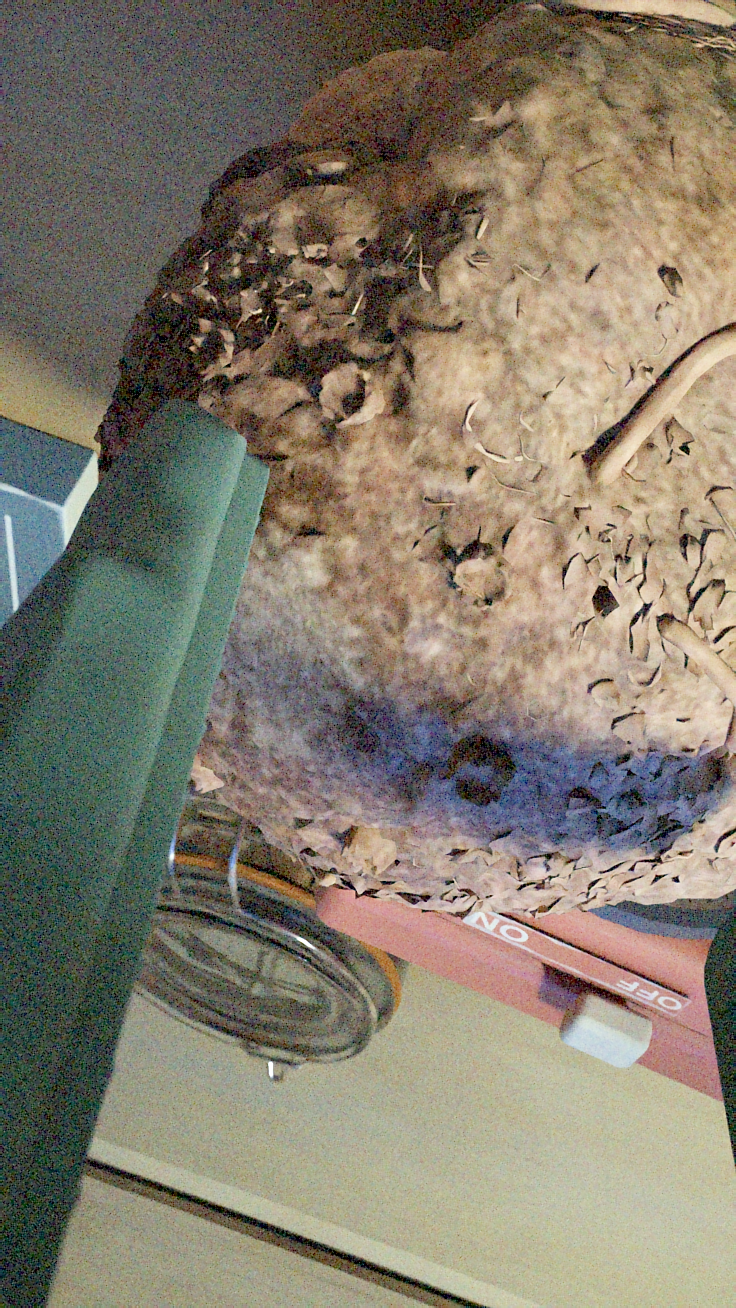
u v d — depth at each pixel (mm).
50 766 106
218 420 157
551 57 191
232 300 200
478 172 183
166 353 209
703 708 191
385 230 190
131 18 284
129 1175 482
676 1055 312
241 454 154
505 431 182
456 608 187
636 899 233
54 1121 88
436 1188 475
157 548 133
